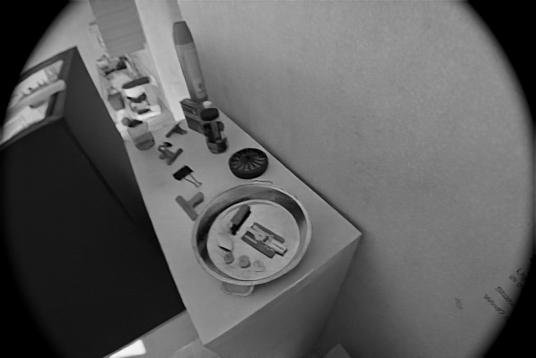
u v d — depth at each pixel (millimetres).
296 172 696
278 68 540
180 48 708
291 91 539
